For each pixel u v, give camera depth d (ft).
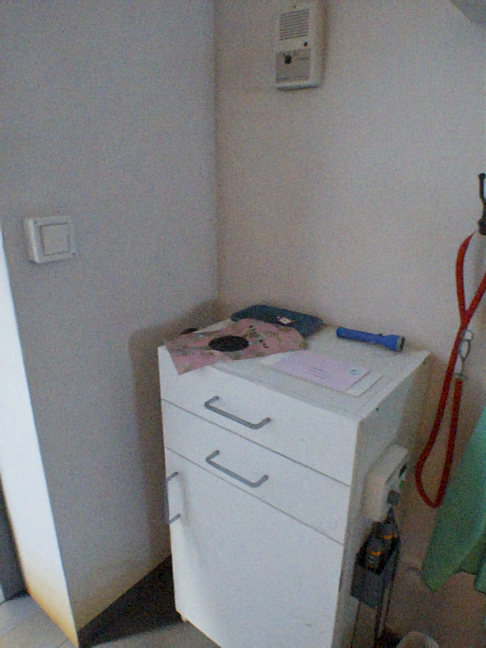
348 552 2.719
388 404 2.657
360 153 3.154
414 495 3.620
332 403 2.511
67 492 3.518
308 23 3.010
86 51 2.847
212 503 3.345
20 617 4.276
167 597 4.521
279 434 2.720
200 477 3.350
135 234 3.482
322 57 3.121
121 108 3.139
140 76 3.196
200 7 3.464
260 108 3.553
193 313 4.200
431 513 3.566
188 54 3.480
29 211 2.803
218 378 2.928
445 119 2.761
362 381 2.746
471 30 2.546
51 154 2.828
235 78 3.621
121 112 3.146
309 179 3.456
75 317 3.233
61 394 3.283
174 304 3.981
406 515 3.719
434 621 3.824
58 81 2.754
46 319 3.059
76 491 3.586
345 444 2.431
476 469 2.855
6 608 4.360
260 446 2.856
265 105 3.518
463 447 3.256
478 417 3.130
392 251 3.202
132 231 3.454
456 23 2.582
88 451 3.594
